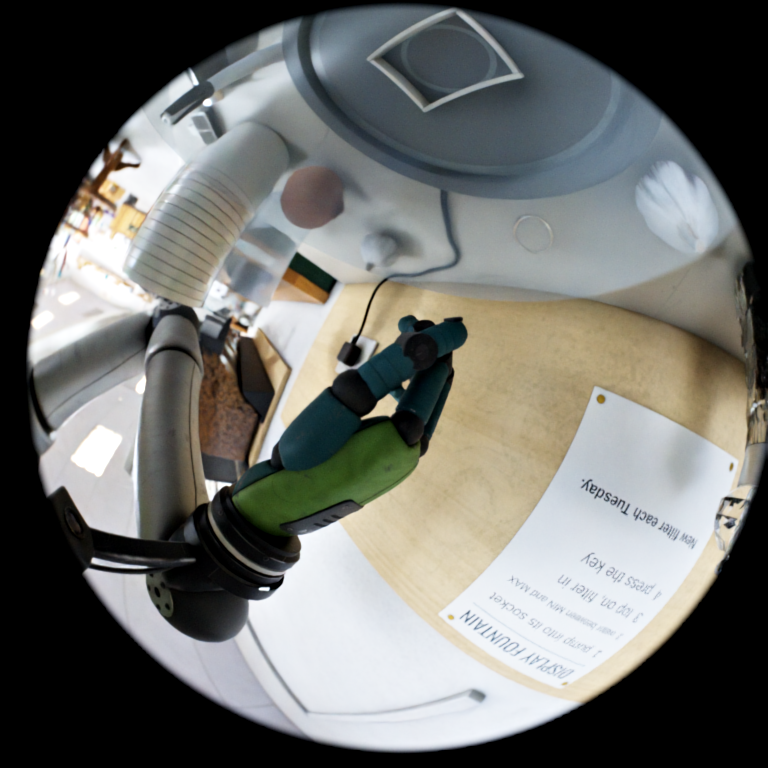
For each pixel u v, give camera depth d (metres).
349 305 0.507
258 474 0.082
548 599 0.103
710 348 0.063
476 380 0.242
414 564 0.202
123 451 1.357
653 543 0.063
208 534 0.060
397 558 0.217
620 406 0.133
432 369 0.111
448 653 0.129
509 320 0.237
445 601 0.160
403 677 0.124
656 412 0.106
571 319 0.188
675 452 0.081
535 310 0.219
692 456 0.064
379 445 0.088
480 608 0.135
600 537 0.104
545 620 0.091
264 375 0.769
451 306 0.302
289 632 0.288
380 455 0.087
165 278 0.107
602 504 0.116
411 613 0.188
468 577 0.161
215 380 0.556
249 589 0.056
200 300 0.166
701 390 0.070
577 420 0.159
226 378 0.581
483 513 0.184
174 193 0.078
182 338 0.168
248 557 0.064
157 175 0.796
